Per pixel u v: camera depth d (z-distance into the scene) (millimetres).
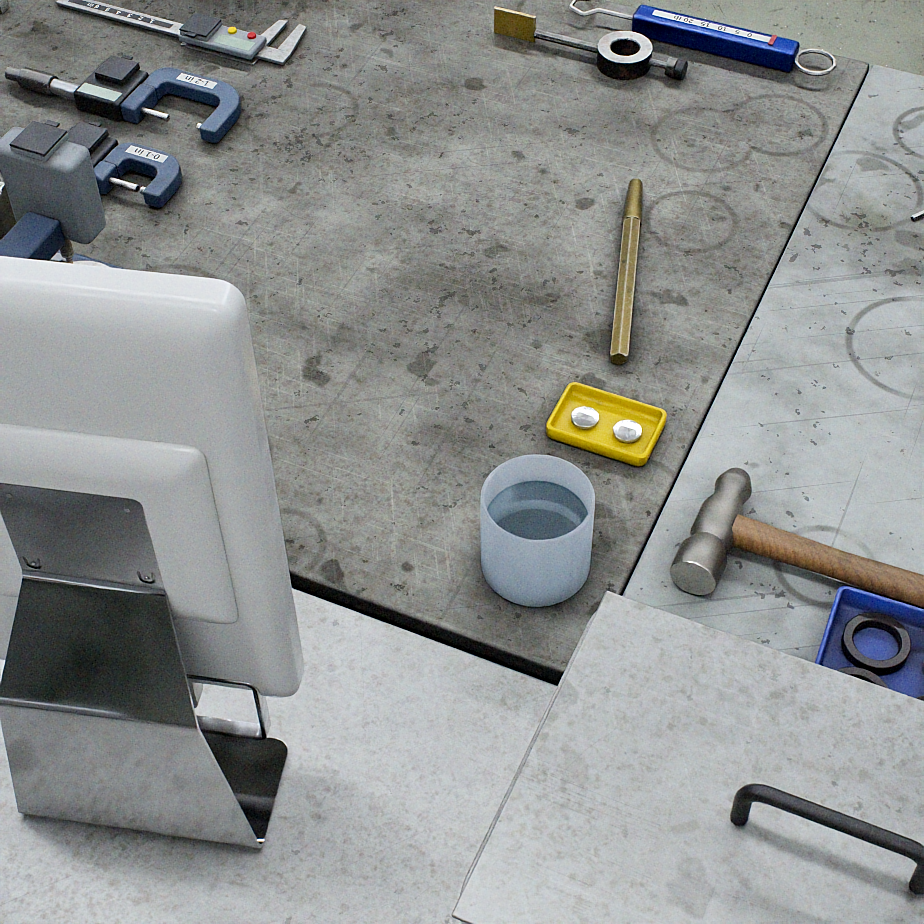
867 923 669
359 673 994
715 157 1317
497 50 1420
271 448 1117
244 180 1308
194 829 905
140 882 905
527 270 1232
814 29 2966
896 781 713
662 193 1289
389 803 935
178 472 719
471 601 1029
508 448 1113
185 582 782
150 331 665
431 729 967
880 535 1058
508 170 1311
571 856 691
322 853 915
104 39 1440
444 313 1202
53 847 920
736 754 723
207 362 672
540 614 1021
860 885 681
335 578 1042
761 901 677
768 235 1254
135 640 804
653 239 1253
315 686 989
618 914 674
